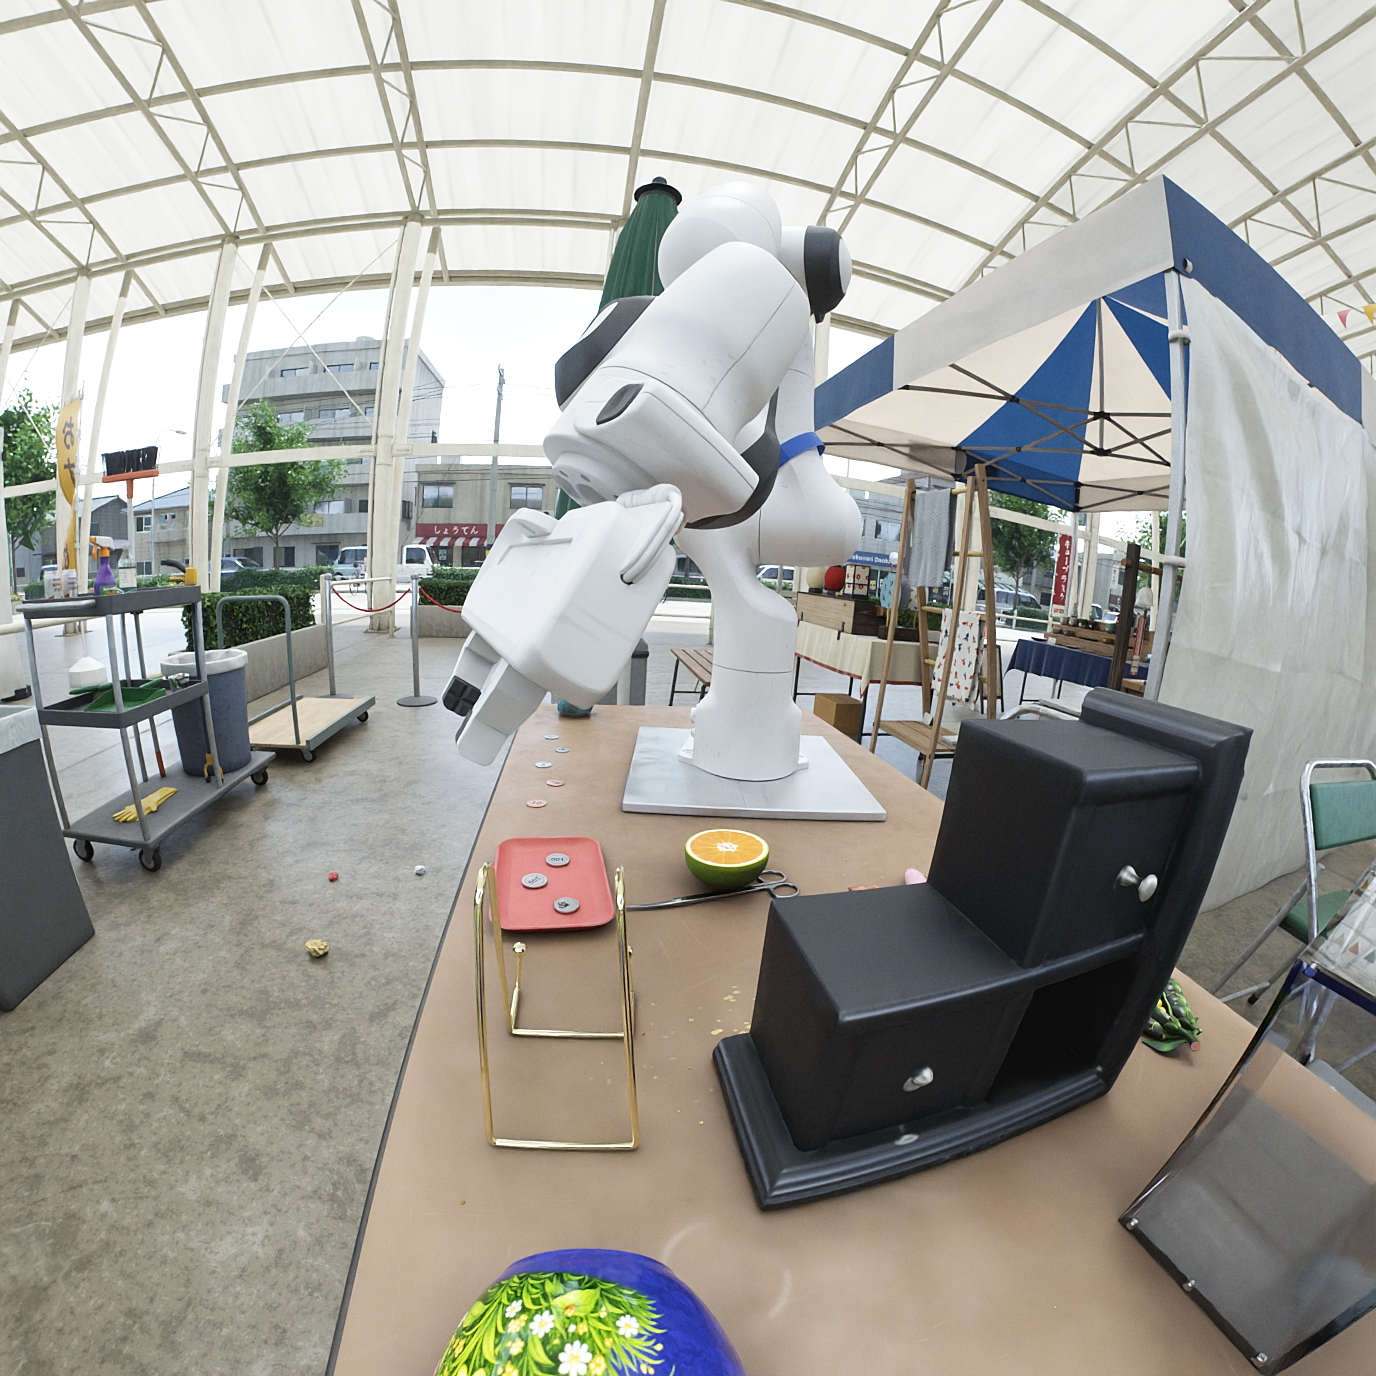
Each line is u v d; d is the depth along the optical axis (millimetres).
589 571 186
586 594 186
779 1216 191
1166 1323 105
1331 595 1249
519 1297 99
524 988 336
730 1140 234
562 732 910
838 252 493
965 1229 173
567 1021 312
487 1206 183
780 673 708
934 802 702
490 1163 207
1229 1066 228
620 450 227
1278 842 1497
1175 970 334
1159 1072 241
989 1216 178
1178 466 1004
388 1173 188
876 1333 132
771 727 717
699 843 492
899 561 2631
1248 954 803
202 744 1725
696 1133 238
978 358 2995
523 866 486
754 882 496
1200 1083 223
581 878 477
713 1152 227
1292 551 1108
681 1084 271
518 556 293
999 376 3103
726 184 418
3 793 722
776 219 428
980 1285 145
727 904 458
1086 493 4204
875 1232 179
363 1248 148
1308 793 712
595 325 293
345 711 2892
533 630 184
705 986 355
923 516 2487
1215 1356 87
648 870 506
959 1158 213
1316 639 1280
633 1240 177
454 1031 289
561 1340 84
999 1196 187
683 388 240
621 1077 272
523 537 291
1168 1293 116
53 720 1090
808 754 839
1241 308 921
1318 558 1185
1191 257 862
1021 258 1381
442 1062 264
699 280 244
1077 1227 160
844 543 651
